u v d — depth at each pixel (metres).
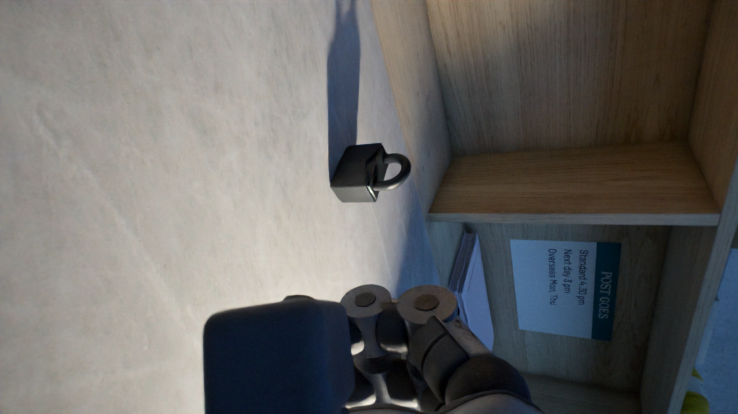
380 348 0.154
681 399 0.660
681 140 0.588
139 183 0.201
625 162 0.583
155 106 0.209
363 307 0.151
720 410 0.917
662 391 0.727
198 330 0.234
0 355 0.152
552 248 0.795
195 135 0.231
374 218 0.444
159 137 0.211
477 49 0.619
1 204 0.152
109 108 0.188
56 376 0.169
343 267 0.384
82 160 0.178
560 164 0.626
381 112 0.459
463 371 0.116
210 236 0.241
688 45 0.517
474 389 0.110
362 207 0.418
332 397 0.052
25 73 0.159
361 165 0.356
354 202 0.368
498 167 0.671
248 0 0.268
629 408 0.940
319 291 0.347
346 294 0.161
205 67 0.237
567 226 0.752
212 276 0.243
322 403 0.050
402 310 0.145
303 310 0.053
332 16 0.363
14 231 0.156
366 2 0.424
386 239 0.474
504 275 0.892
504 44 0.600
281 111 0.300
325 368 0.052
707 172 0.498
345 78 0.385
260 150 0.280
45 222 0.165
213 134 0.243
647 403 0.864
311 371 0.051
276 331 0.053
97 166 0.183
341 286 0.381
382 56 0.461
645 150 0.593
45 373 0.165
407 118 0.540
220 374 0.052
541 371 1.055
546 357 1.012
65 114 0.171
